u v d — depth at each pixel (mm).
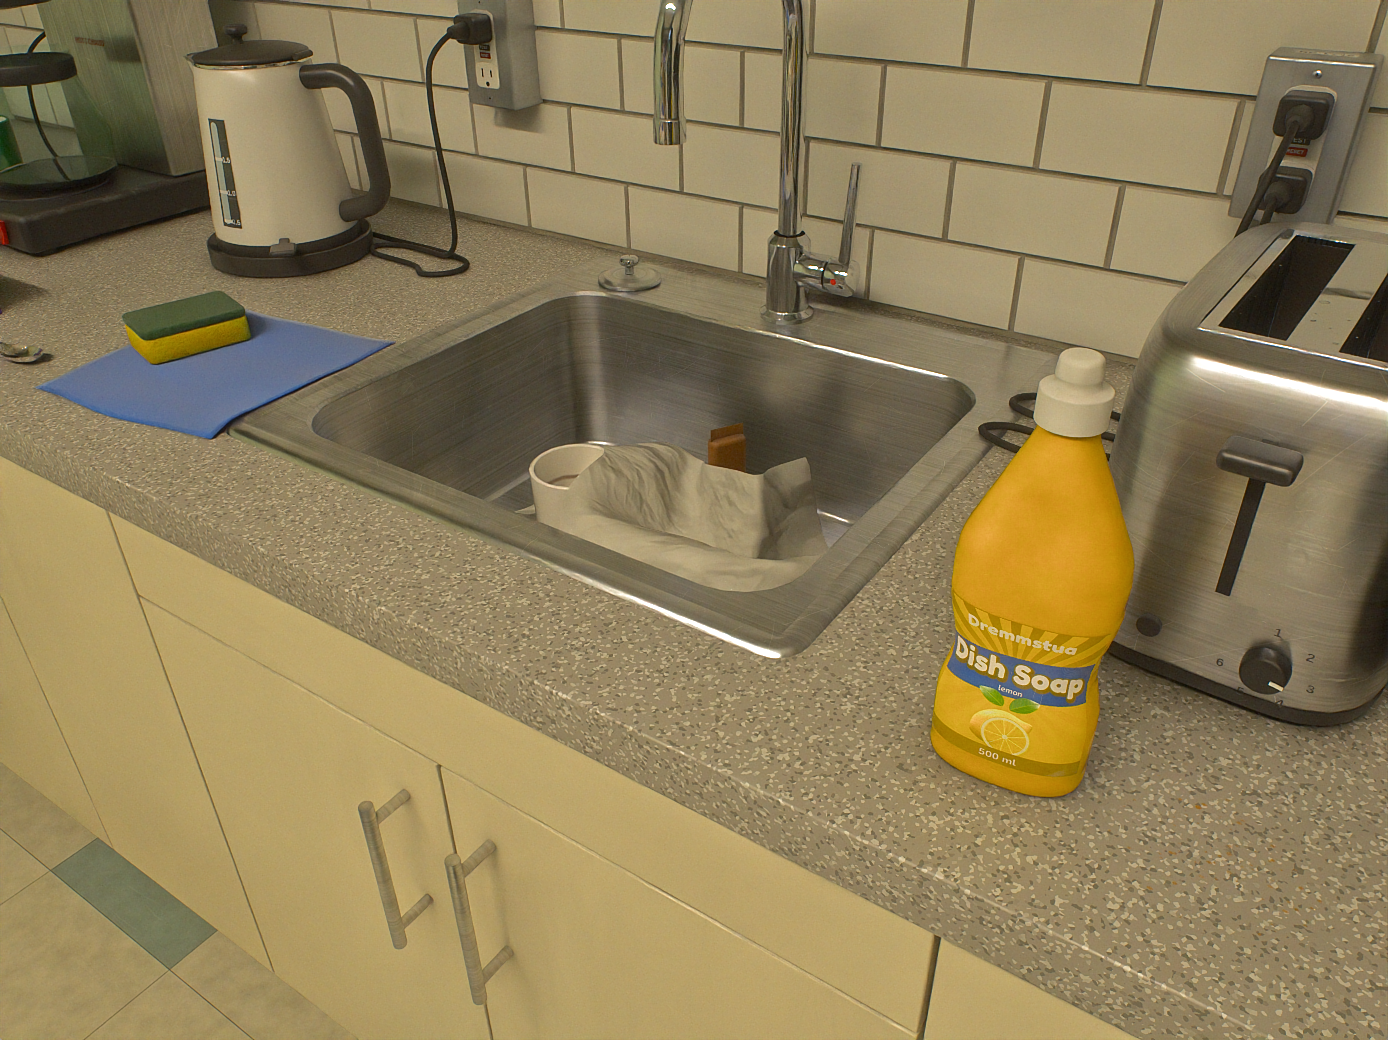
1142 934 466
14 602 1221
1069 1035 551
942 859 502
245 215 1155
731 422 1094
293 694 903
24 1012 1434
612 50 1119
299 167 1148
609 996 826
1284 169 775
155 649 1038
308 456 828
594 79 1148
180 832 1262
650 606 666
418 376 991
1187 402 528
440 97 1285
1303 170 772
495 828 806
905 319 1058
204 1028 1412
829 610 657
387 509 769
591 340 1149
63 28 1331
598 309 1132
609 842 722
